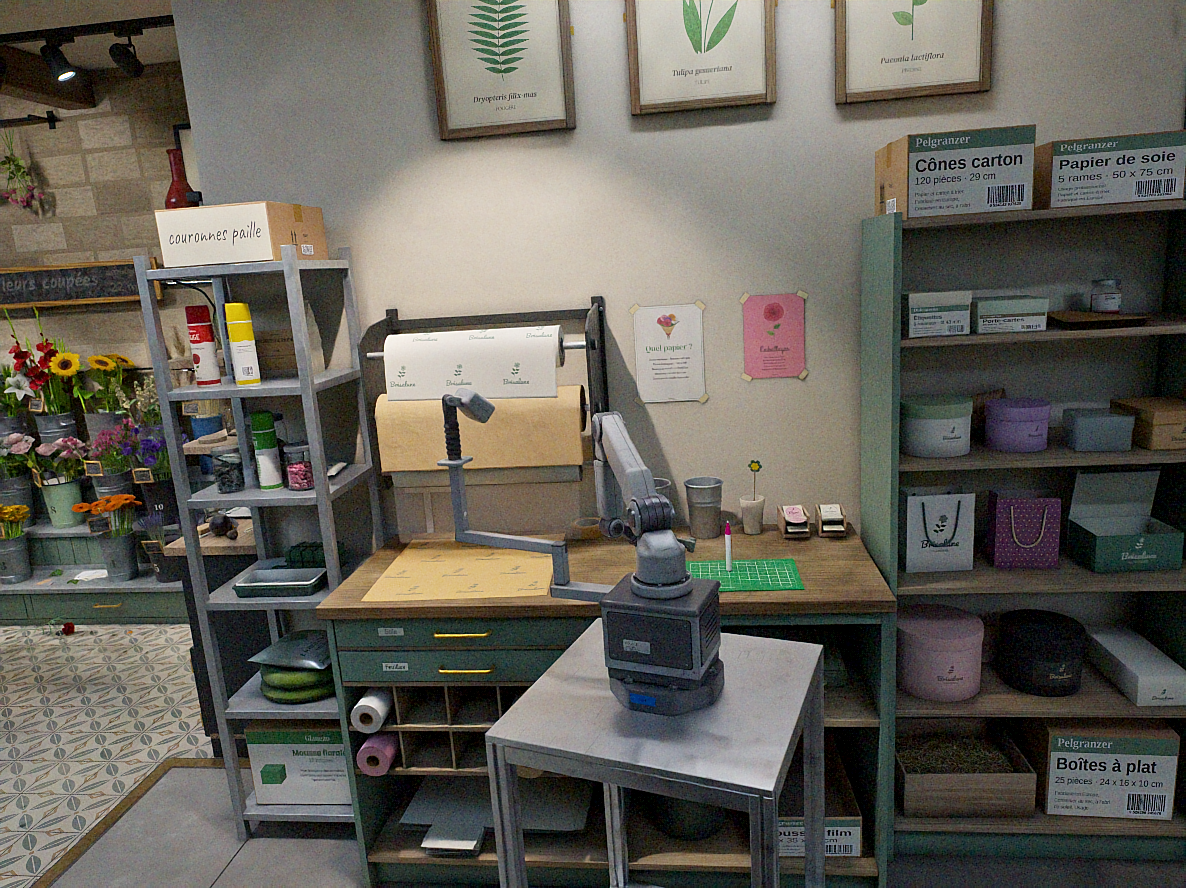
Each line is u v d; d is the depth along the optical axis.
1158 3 2.211
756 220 2.454
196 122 2.587
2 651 4.248
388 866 2.428
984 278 2.370
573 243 2.532
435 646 2.200
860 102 2.340
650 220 2.490
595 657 1.846
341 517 2.828
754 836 1.381
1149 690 2.210
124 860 2.609
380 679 2.237
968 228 2.346
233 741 2.607
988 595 2.573
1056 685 2.285
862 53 2.312
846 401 2.540
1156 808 2.295
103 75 4.698
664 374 2.585
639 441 2.646
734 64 2.357
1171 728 2.285
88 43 4.196
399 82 2.488
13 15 3.717
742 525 2.614
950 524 2.268
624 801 2.372
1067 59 2.266
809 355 2.523
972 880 2.294
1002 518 2.261
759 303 2.503
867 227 2.305
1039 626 2.348
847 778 2.380
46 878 2.548
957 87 2.292
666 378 2.587
